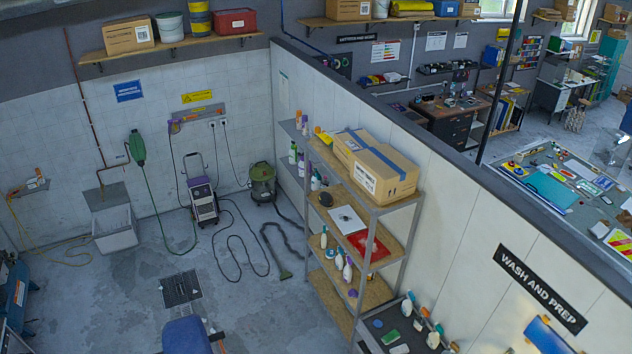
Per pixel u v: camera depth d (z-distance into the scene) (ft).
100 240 12.565
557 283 4.719
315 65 10.502
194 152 13.570
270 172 15.120
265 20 12.825
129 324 10.568
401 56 16.722
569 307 4.546
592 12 23.135
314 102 11.103
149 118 12.741
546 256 4.842
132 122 12.494
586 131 22.973
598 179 12.763
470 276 6.553
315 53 14.560
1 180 10.896
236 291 11.969
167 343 7.372
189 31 11.760
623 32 24.641
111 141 12.455
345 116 9.541
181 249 13.468
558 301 4.727
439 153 6.566
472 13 15.738
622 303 3.739
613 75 27.229
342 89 9.305
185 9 11.283
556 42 21.399
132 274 12.296
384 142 8.181
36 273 11.841
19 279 10.012
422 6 14.382
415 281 8.401
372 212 6.828
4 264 9.632
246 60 13.354
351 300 9.276
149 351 9.856
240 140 15.155
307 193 10.069
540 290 5.030
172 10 11.095
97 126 11.899
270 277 12.529
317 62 10.749
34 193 11.834
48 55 9.816
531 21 19.886
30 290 11.026
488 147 20.438
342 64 15.284
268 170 14.974
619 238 9.923
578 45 24.097
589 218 10.870
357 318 8.971
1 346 6.636
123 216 13.826
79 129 11.608
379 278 9.894
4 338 7.054
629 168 18.833
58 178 12.076
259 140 15.607
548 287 4.874
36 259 12.419
